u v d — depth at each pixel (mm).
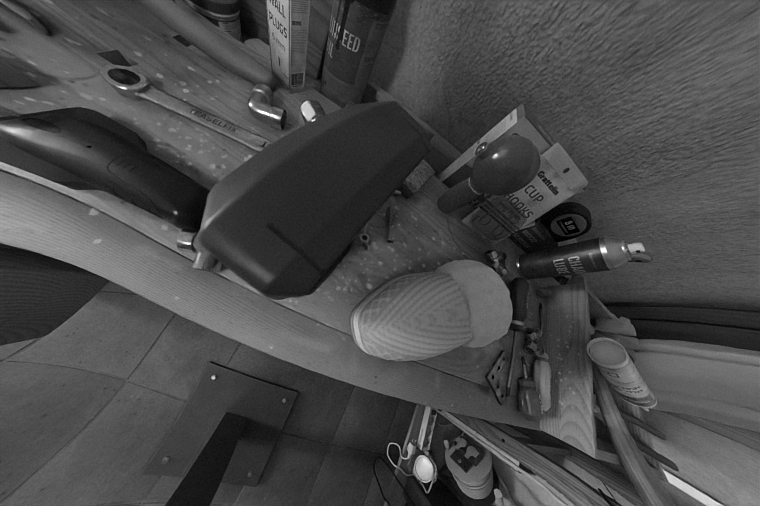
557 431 247
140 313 647
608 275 513
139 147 134
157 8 157
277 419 744
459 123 351
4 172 112
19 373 504
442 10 222
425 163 265
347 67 230
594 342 269
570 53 205
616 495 501
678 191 272
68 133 112
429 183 300
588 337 278
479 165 199
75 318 564
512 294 301
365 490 802
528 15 196
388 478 860
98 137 118
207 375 685
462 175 295
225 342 754
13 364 504
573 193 233
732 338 409
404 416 990
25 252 134
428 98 333
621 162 276
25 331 130
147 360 620
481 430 551
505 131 214
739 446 433
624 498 491
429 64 285
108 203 128
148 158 130
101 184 117
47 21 143
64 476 494
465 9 213
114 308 614
